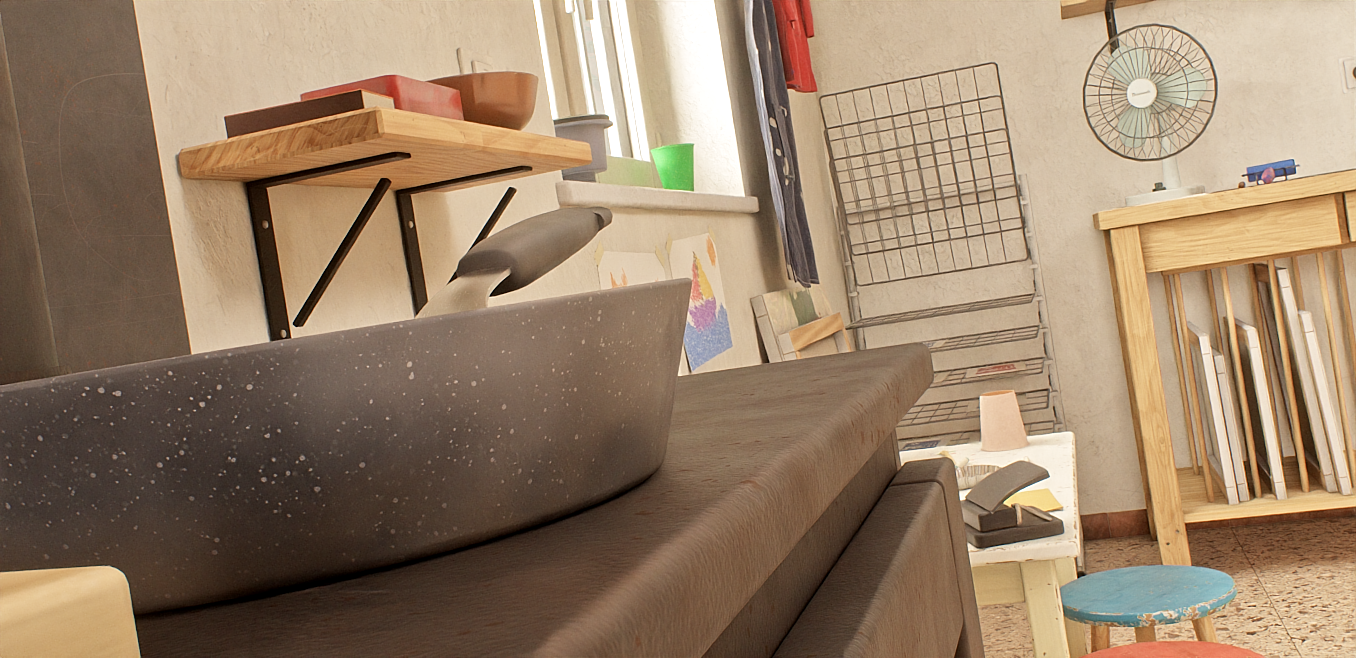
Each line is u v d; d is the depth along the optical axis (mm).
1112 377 3478
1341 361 3323
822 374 517
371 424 230
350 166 1001
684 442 365
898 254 3616
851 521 468
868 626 338
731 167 2655
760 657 327
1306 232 2796
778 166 2698
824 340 2967
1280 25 3318
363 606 212
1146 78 3179
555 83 2150
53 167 831
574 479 263
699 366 2160
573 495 263
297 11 1141
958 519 562
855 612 349
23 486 224
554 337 250
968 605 550
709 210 2336
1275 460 2877
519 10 1636
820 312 3037
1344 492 2824
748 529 259
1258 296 3235
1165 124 3248
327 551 233
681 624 211
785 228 2621
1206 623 2000
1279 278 2879
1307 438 3123
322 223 1129
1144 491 3398
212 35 1018
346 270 1154
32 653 149
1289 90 3321
